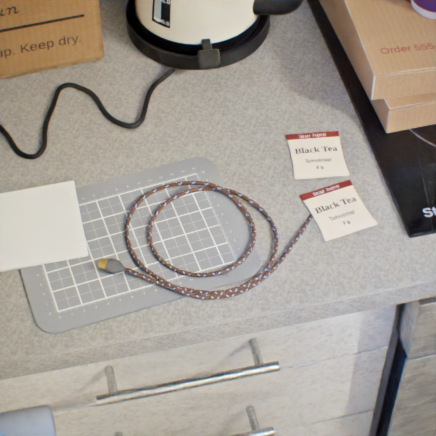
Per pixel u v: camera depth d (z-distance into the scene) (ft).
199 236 3.954
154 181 4.116
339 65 4.499
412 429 4.639
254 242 3.921
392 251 3.926
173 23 4.393
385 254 3.917
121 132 4.285
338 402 4.597
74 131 4.289
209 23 4.380
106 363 3.996
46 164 4.181
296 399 4.496
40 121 4.323
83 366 3.978
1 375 3.675
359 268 3.878
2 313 3.752
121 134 4.278
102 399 3.917
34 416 2.495
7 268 3.847
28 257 3.878
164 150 4.226
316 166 4.165
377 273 3.865
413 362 4.217
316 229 3.987
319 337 4.189
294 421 4.630
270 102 4.390
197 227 3.980
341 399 4.584
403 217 3.999
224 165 4.179
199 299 3.794
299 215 4.028
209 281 3.830
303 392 4.467
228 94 4.417
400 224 4.003
